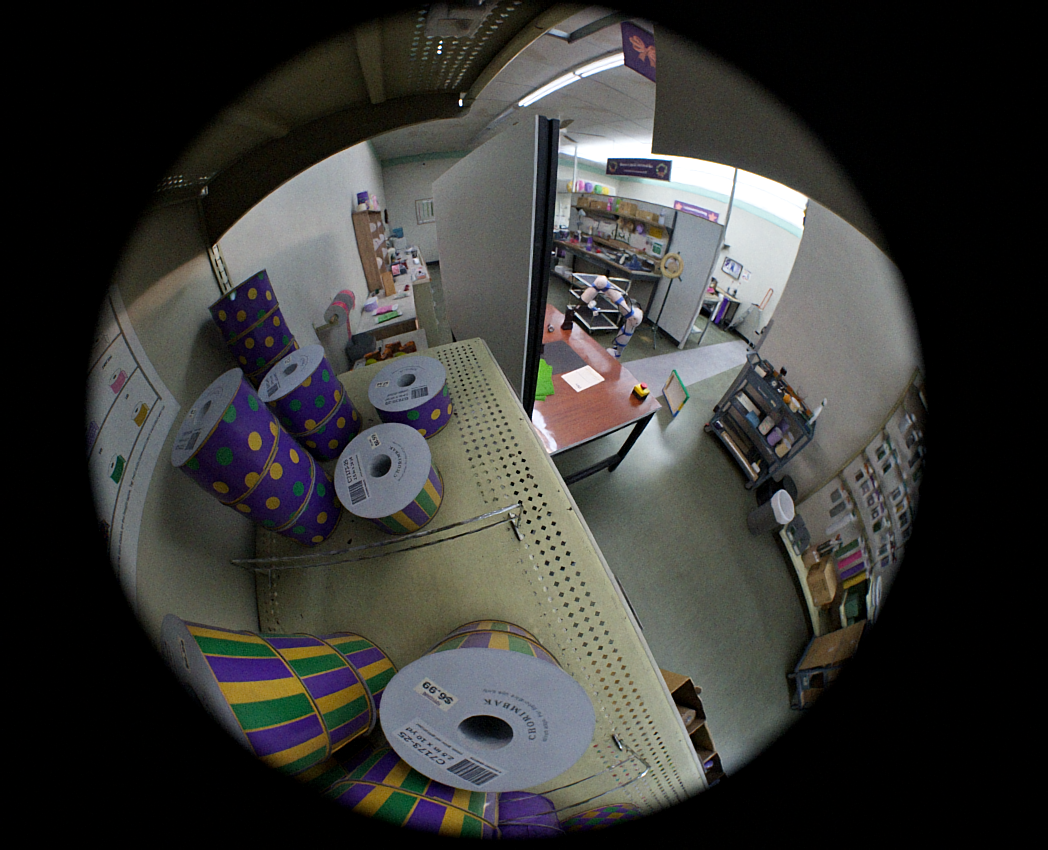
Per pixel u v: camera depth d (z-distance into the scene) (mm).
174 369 91
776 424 1368
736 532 1267
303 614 150
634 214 2554
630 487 1635
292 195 427
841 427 610
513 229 383
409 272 2262
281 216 406
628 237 2817
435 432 327
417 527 239
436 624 175
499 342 685
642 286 3222
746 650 564
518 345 556
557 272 4422
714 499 1494
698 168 1739
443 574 211
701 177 2070
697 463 1736
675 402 2111
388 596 189
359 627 159
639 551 1316
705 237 1803
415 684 64
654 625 962
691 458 1774
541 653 96
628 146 2069
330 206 848
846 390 527
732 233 2733
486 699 62
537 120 173
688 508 1477
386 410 269
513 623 180
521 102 1138
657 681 114
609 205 2821
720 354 3048
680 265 2035
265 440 139
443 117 150
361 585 192
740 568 1060
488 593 200
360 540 226
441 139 2433
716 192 2427
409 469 220
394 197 3825
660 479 1663
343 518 240
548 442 1009
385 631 162
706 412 2146
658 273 2715
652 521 1446
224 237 180
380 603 182
